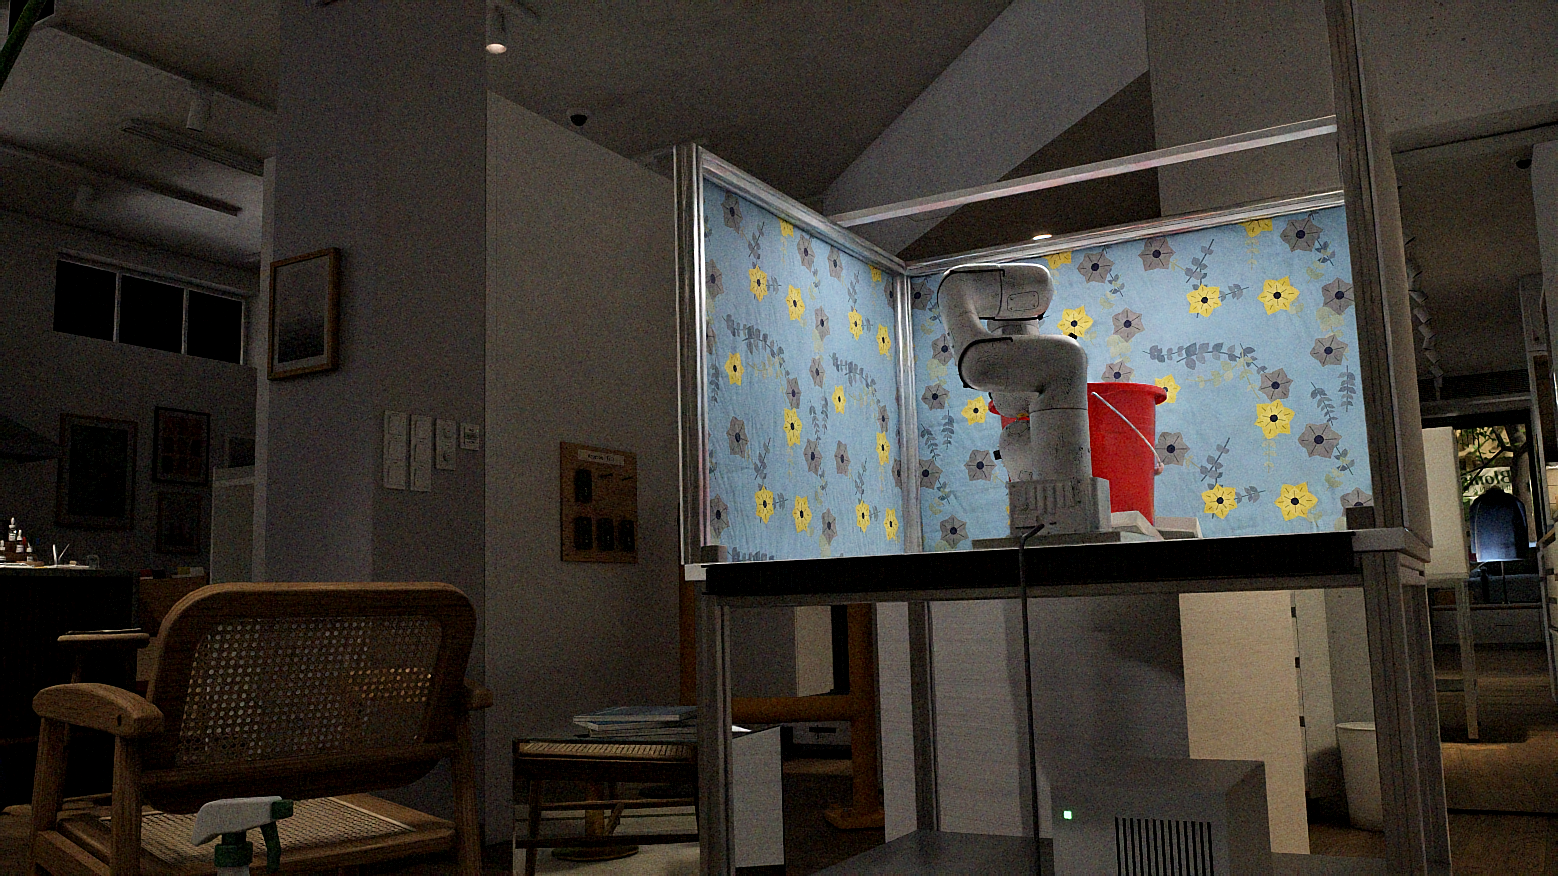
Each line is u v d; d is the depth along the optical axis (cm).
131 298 822.9
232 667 167.2
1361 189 144.6
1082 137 487.9
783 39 550.9
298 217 372.0
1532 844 323.6
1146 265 242.1
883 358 258.0
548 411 412.7
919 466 261.8
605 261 447.9
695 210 193.0
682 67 576.5
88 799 487.8
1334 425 222.1
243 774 168.6
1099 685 249.8
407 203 365.4
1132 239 243.0
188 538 824.1
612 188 455.7
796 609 689.3
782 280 222.3
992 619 274.7
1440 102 378.5
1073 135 485.6
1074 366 168.7
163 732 161.6
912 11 528.0
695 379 189.0
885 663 302.8
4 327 733.0
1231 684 243.7
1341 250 224.5
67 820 187.0
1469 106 374.3
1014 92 519.6
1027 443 184.9
